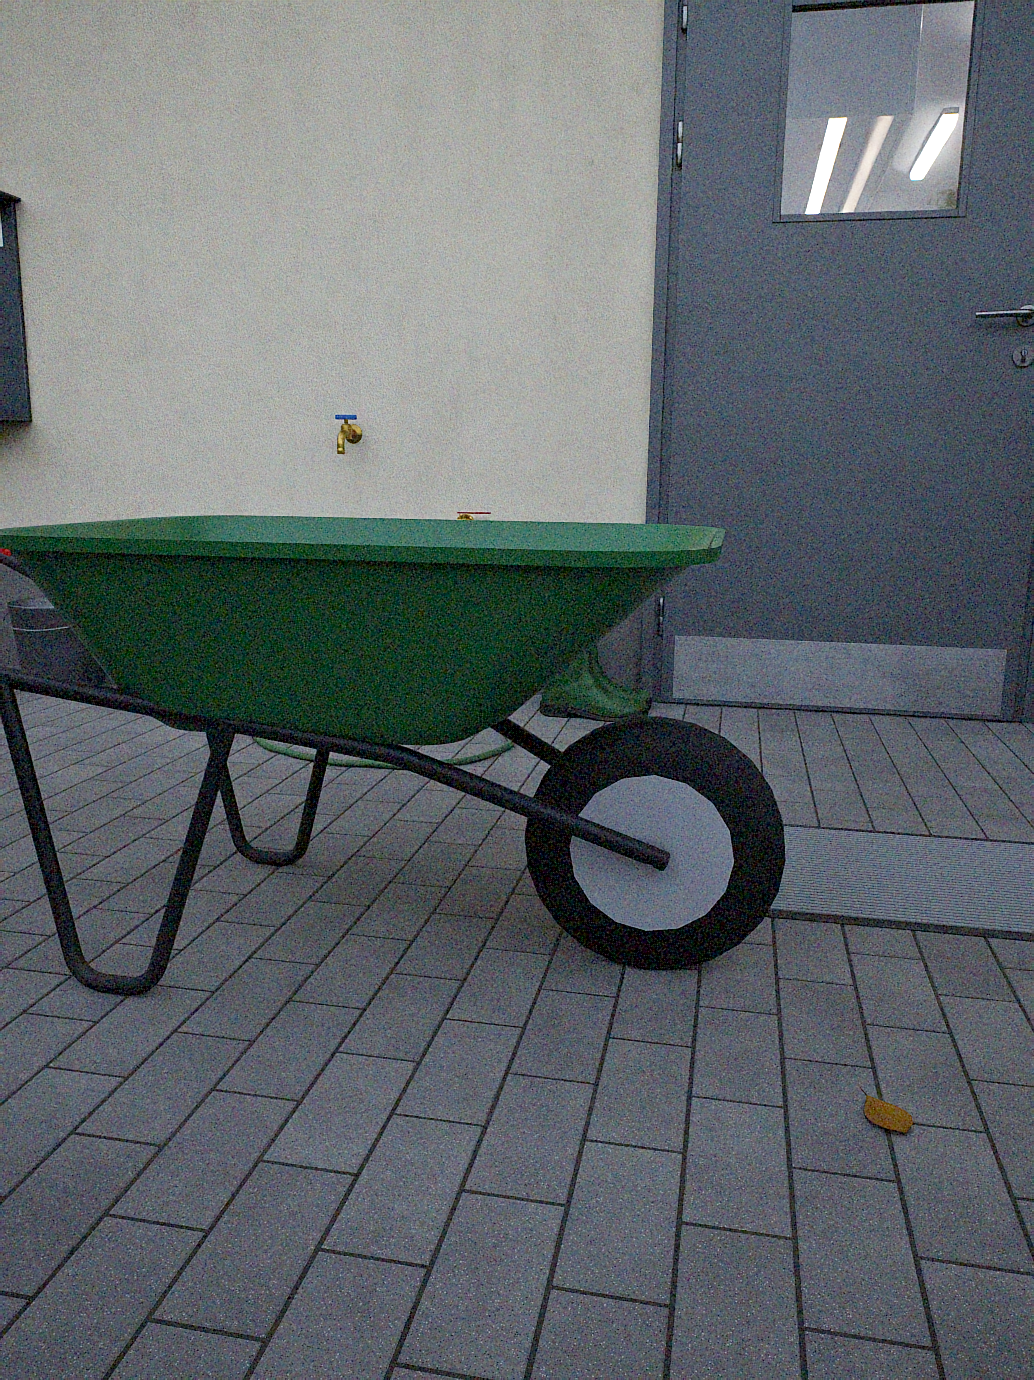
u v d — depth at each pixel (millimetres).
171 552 1137
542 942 1501
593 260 2893
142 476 3277
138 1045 1220
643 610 3024
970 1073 1187
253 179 3033
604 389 2954
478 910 1607
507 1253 904
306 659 1200
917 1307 851
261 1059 1194
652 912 1382
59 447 3313
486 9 2824
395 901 1637
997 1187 996
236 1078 1157
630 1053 1217
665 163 2785
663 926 1384
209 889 1673
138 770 2321
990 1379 784
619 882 1383
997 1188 995
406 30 2874
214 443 3210
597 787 1366
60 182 3147
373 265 3013
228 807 1767
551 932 1534
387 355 3055
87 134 3103
